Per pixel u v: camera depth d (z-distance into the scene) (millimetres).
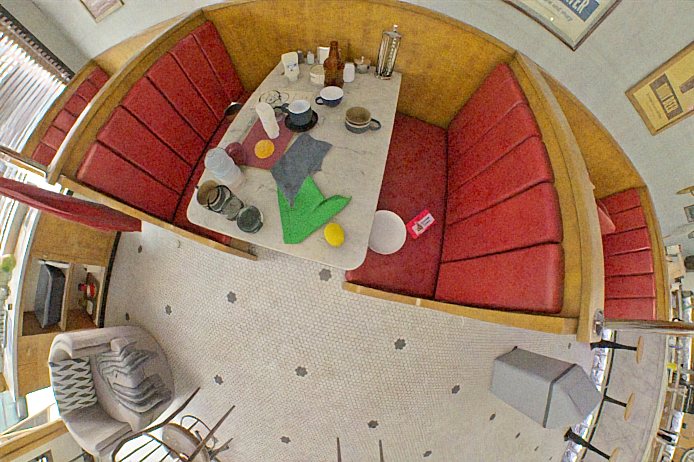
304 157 626
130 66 317
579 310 218
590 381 459
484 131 659
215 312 1169
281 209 589
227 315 1173
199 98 732
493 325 1256
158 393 702
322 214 582
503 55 487
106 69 585
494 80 568
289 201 579
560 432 901
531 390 718
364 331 1217
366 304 1260
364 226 596
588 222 235
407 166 982
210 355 1084
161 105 532
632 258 518
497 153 568
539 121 398
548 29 277
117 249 1173
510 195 494
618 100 288
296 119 603
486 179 625
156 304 1118
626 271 551
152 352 843
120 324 1008
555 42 307
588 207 242
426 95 895
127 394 520
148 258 1198
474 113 743
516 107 454
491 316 420
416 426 1039
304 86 732
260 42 702
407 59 712
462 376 1152
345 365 1154
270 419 1001
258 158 627
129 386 554
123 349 640
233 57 788
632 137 345
